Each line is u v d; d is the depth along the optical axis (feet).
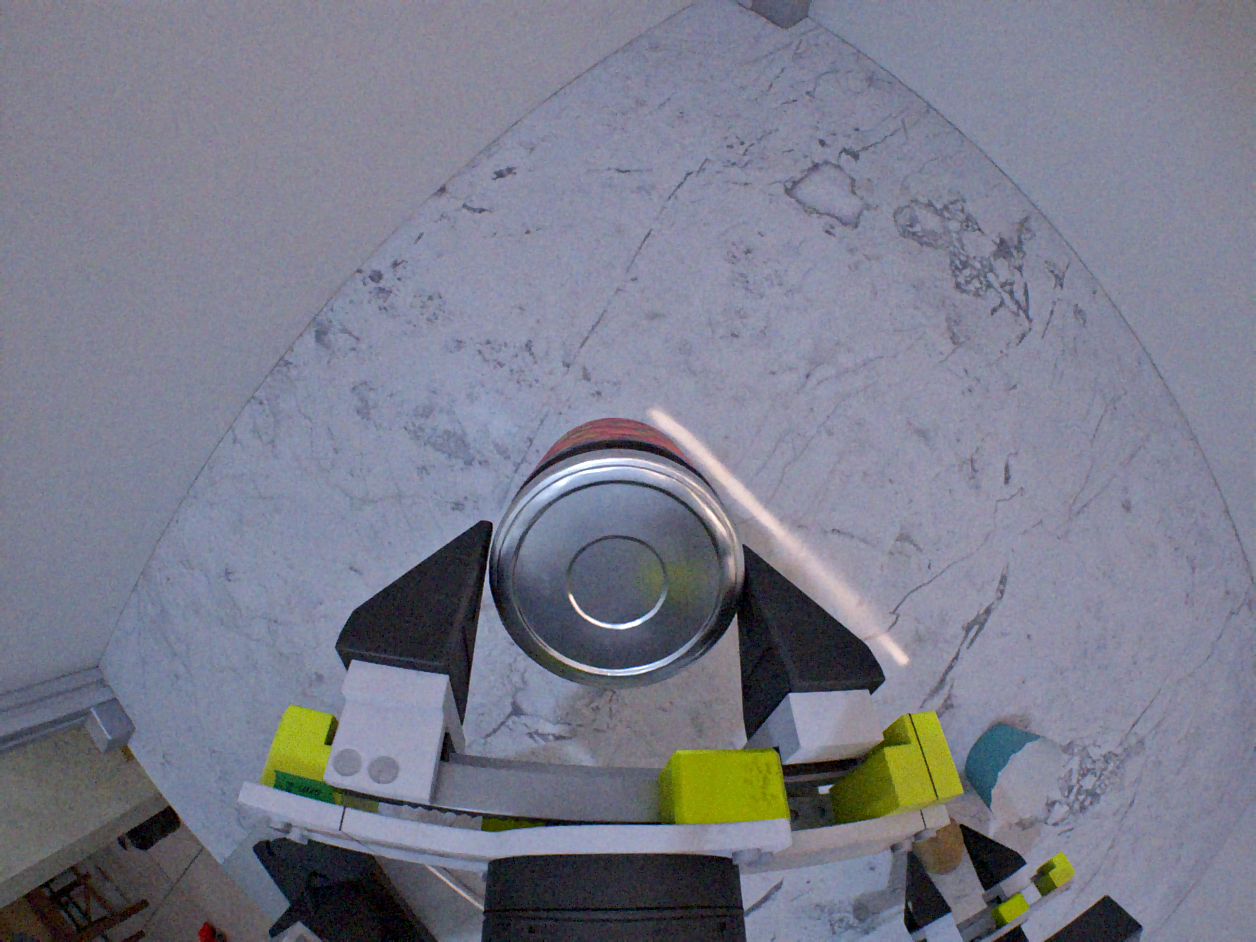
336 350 1.109
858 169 1.086
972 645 1.019
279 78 0.570
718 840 0.249
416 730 0.307
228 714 1.076
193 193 0.602
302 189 0.799
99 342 0.615
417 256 1.113
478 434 1.085
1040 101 0.797
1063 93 0.726
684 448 1.068
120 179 0.465
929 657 1.023
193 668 1.086
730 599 0.459
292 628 1.080
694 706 1.039
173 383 0.848
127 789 1.769
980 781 0.906
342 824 0.253
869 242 1.076
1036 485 1.031
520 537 0.444
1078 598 1.009
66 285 0.488
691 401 1.072
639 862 0.237
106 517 0.868
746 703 0.431
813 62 1.108
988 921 0.690
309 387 1.108
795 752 0.326
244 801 0.243
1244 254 0.553
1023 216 1.064
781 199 1.088
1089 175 0.834
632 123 1.112
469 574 0.420
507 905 0.231
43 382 0.540
